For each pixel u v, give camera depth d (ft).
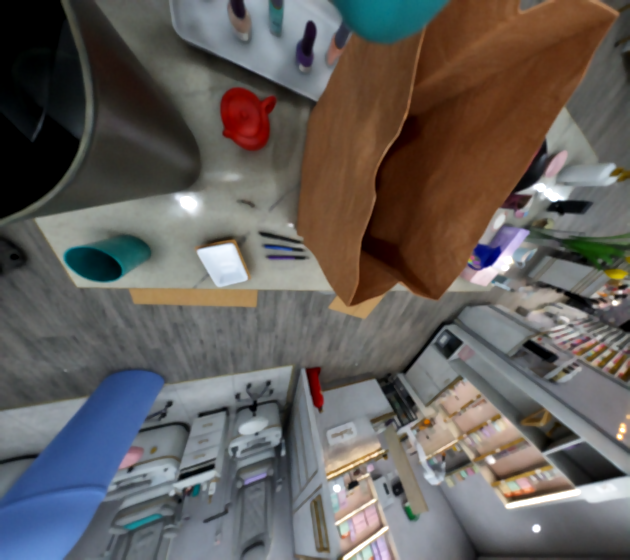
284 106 1.029
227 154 1.066
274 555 6.998
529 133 0.448
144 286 1.325
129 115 0.381
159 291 3.689
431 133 0.737
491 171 0.532
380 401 8.623
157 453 5.632
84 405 3.787
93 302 3.391
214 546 6.883
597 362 8.593
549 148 1.911
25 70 0.527
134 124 0.404
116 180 0.451
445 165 0.676
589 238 2.049
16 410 4.115
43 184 0.611
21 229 2.518
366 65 0.392
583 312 15.227
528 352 7.740
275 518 7.857
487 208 0.545
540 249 8.768
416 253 0.806
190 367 5.243
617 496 4.401
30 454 5.068
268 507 7.146
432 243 0.728
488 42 0.382
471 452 8.256
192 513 7.474
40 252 2.728
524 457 6.799
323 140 0.774
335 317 6.179
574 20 0.333
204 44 0.803
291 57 0.918
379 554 7.380
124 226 1.088
